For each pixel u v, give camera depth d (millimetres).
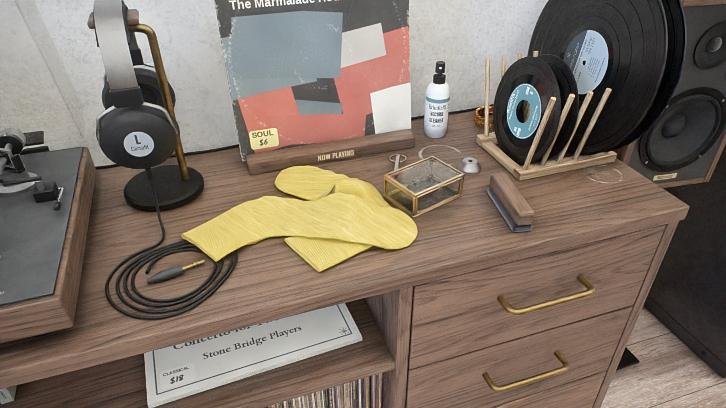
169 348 793
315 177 852
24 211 674
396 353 765
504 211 766
